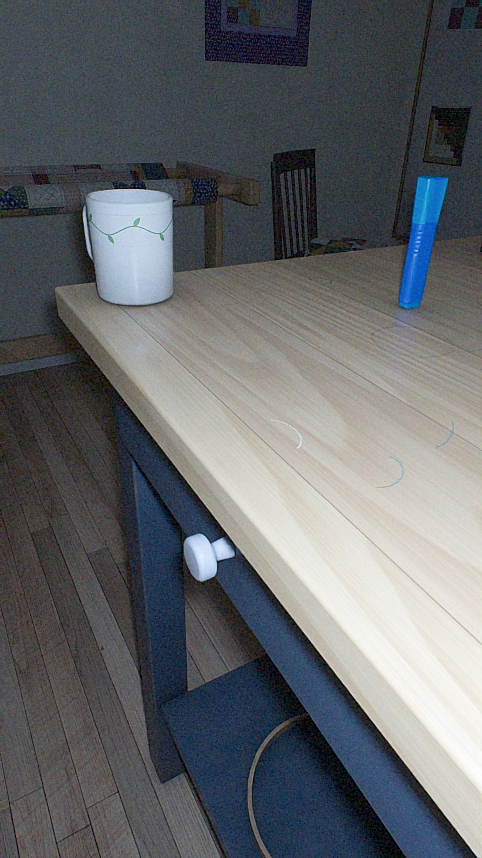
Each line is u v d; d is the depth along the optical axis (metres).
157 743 0.938
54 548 1.512
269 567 0.276
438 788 0.195
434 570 0.253
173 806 0.976
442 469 0.322
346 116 2.656
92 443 1.962
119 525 1.602
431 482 0.311
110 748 1.059
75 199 1.616
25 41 1.916
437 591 0.242
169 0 2.072
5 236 2.166
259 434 0.349
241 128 2.431
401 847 0.280
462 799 0.184
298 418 0.368
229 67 2.288
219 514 0.320
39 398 2.233
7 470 1.810
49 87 2.012
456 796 0.187
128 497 0.695
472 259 0.750
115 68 2.088
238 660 1.231
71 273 2.357
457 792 0.186
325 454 0.332
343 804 0.769
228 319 0.524
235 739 0.841
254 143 2.491
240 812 0.756
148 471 0.535
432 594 0.241
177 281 0.623
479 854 0.183
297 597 0.257
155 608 0.773
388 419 0.370
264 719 0.870
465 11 2.363
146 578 0.737
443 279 0.662
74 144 2.137
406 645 0.218
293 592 0.259
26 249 2.225
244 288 0.608
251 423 0.361
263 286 0.617
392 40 2.592
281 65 2.390
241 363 0.440
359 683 0.226
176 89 2.227
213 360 0.443
